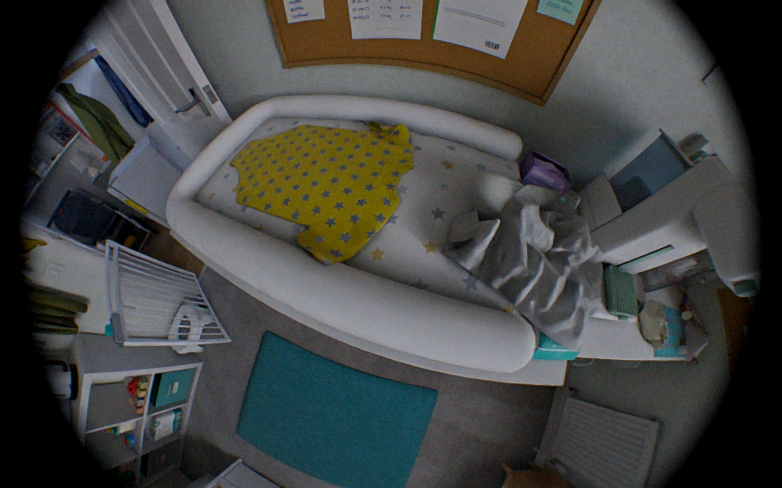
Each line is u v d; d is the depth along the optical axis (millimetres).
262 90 415
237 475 398
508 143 296
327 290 167
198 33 209
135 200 623
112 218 749
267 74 362
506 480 430
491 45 203
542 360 190
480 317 162
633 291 204
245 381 786
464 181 286
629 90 132
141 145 593
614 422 288
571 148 305
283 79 376
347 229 239
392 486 538
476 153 322
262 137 349
